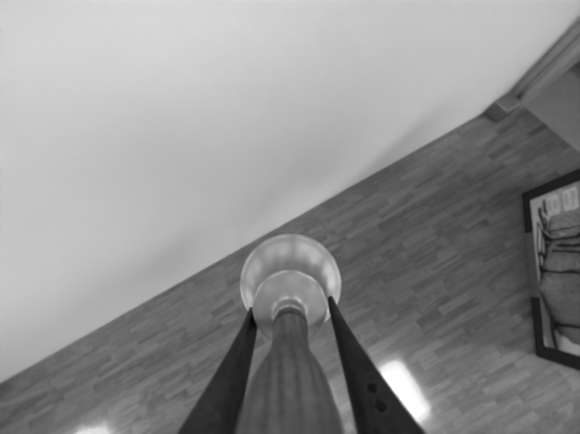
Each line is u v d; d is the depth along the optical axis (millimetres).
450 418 382
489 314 416
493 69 364
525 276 425
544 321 382
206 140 205
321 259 167
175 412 445
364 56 211
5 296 257
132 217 247
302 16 154
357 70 222
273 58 170
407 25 204
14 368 477
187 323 492
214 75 159
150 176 210
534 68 441
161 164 204
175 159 207
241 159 252
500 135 509
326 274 161
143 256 333
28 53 108
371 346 429
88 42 115
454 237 462
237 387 97
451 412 384
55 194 179
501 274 431
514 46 333
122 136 165
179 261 414
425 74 284
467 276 439
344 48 193
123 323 512
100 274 317
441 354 409
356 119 295
